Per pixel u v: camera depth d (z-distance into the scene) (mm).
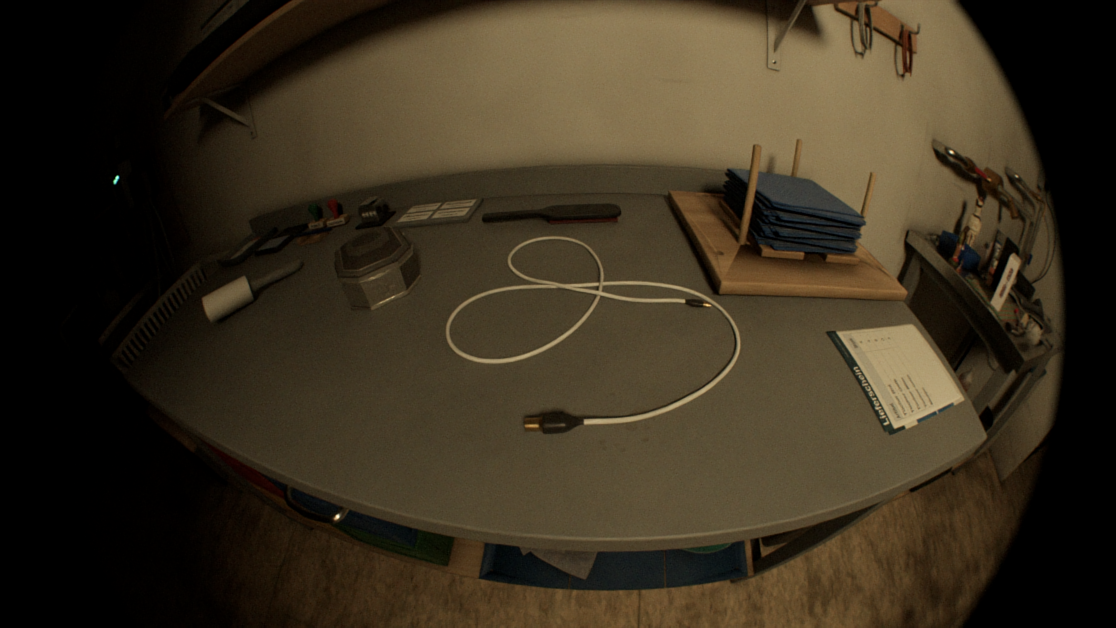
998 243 364
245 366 344
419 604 742
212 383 318
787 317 342
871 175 316
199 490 909
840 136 503
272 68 501
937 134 372
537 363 325
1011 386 377
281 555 789
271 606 609
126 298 761
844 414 231
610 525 201
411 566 844
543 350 334
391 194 712
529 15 470
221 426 264
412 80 563
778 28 392
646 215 576
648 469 231
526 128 626
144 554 466
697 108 553
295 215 757
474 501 221
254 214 787
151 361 363
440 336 365
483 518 210
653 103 563
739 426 247
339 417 283
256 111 573
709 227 473
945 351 819
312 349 363
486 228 577
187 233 843
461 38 505
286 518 917
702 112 556
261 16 259
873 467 181
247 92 531
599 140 628
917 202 521
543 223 573
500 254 498
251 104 557
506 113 608
